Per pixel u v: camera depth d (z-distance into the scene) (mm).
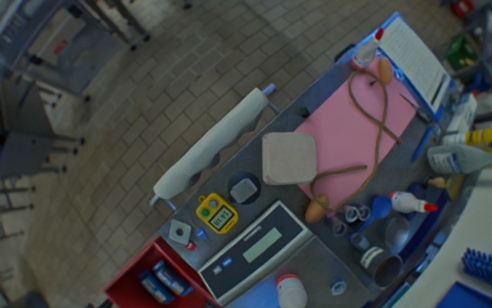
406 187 392
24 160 779
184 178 412
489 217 193
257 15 1327
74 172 1292
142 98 1308
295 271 301
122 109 1306
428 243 417
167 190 401
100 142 1299
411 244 725
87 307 395
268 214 364
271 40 1320
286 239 331
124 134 1300
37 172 952
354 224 370
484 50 461
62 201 1284
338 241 389
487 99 528
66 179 1290
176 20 1327
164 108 1305
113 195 1287
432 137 396
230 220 372
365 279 386
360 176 390
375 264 303
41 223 1276
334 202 389
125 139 1299
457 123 362
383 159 394
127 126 1302
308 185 390
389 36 399
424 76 396
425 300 213
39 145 851
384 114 383
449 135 371
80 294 1257
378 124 389
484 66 473
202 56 1316
